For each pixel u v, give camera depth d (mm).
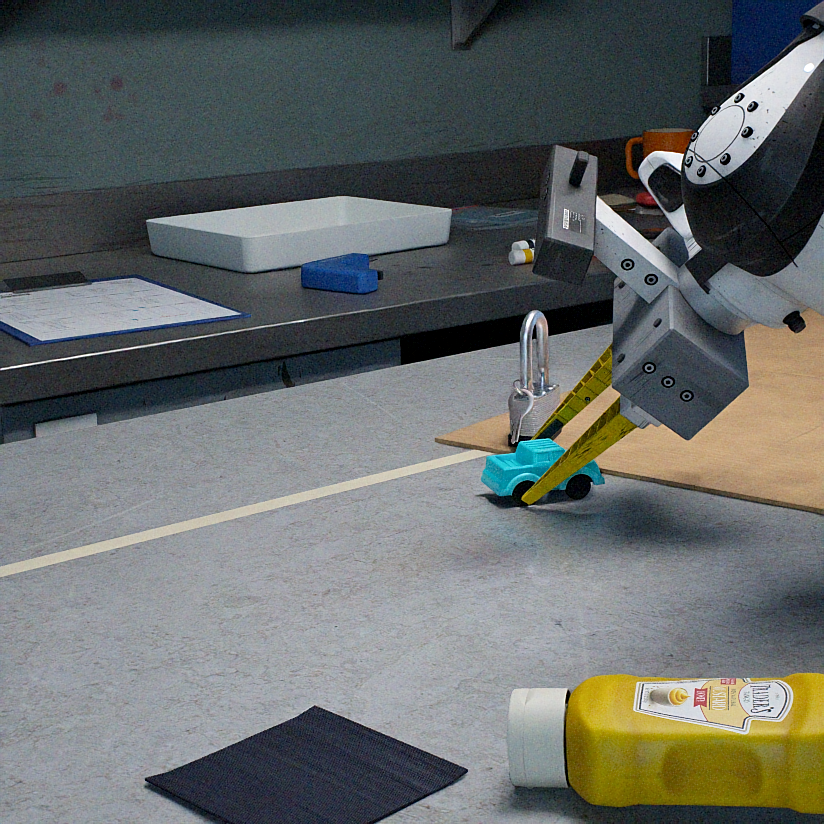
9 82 2051
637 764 668
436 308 1751
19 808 706
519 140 2546
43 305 1754
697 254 973
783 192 811
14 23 2041
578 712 685
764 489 1107
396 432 1294
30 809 705
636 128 2685
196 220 2139
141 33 2144
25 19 2049
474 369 1502
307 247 1969
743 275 965
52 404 1537
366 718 784
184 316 1669
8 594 963
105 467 1220
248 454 1244
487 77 2488
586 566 981
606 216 998
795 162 809
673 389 989
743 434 1244
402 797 701
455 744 754
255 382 1664
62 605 943
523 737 691
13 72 2052
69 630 905
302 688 820
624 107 2662
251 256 1925
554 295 1846
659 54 2686
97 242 2140
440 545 1026
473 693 808
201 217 2143
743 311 976
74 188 2128
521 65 2522
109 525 1085
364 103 2366
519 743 691
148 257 2084
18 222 2072
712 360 974
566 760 698
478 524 1064
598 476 1110
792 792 656
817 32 838
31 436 1531
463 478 1166
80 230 2123
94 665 856
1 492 1166
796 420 1279
